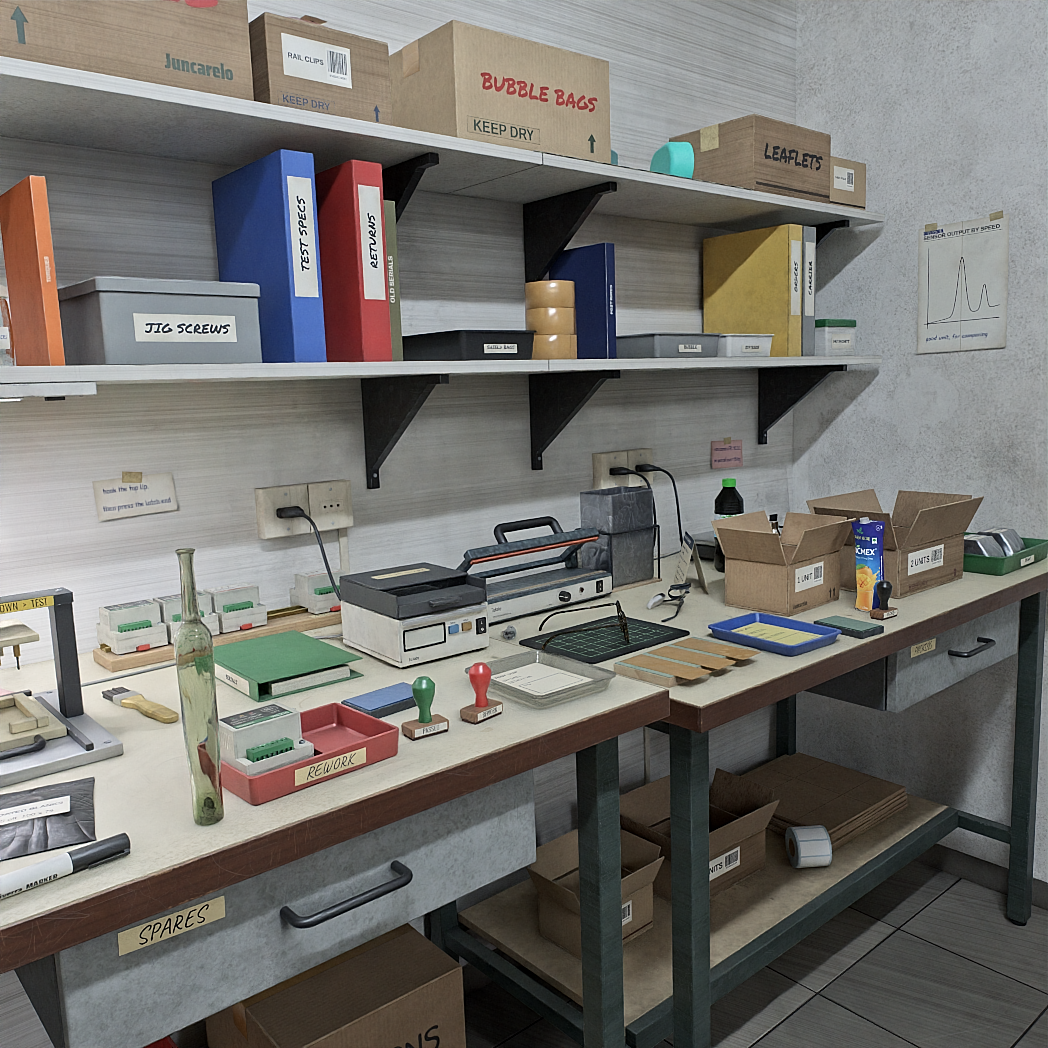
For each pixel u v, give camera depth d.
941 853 2.391
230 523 1.543
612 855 1.183
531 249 1.876
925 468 2.305
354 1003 1.286
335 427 1.654
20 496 1.335
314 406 1.624
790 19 2.405
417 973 1.347
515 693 1.153
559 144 1.587
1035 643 2.042
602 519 1.872
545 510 2.000
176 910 0.791
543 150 1.567
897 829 2.131
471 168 1.559
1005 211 2.093
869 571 1.620
